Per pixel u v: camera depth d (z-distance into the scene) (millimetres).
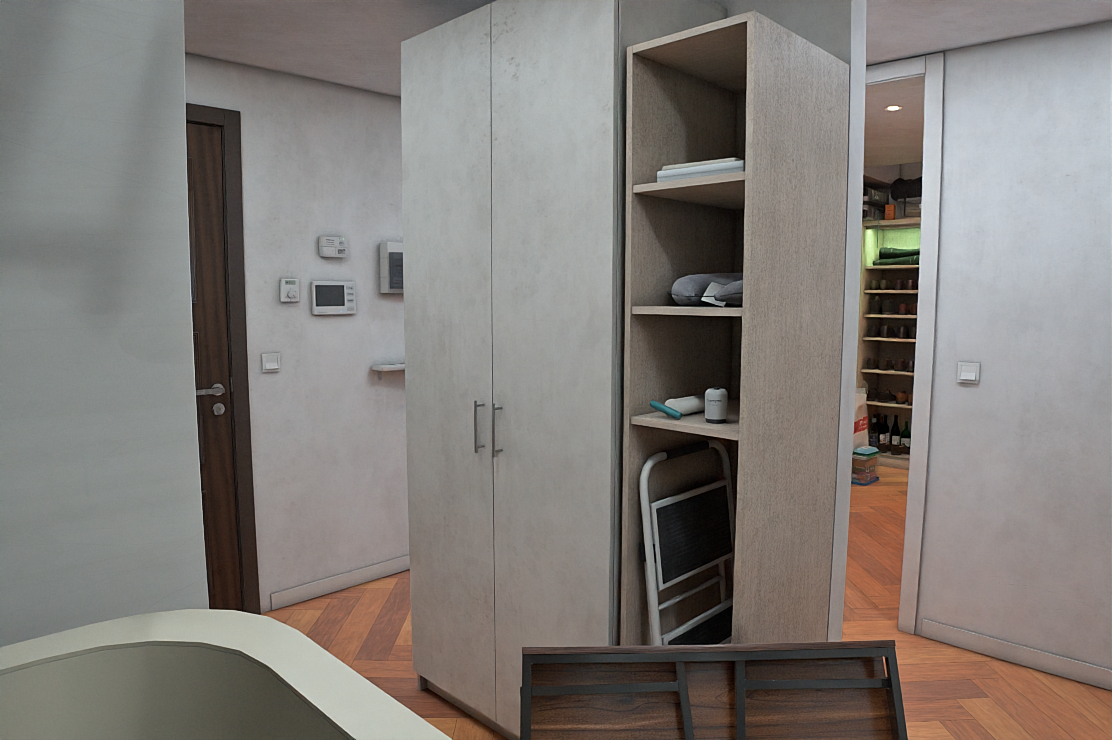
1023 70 2631
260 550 3259
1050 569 2690
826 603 2017
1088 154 2509
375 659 2874
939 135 2852
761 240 1608
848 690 1626
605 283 1851
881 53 2879
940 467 2958
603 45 1798
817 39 1935
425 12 2503
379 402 3654
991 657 2845
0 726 242
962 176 2817
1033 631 2742
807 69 1711
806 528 1883
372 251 3561
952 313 2884
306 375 3362
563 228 1941
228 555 3156
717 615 2060
